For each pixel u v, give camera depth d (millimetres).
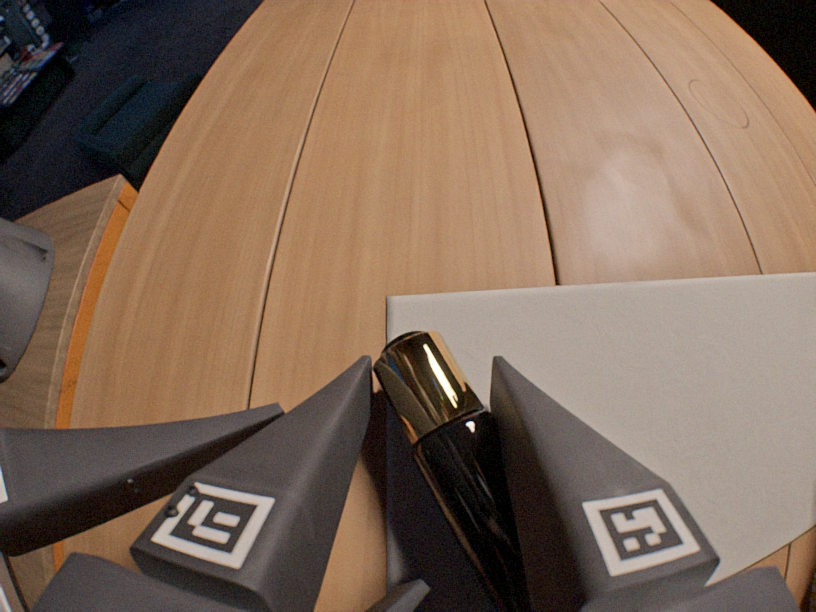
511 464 94
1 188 2067
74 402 170
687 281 151
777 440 109
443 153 202
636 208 172
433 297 166
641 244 163
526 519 73
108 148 1525
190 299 185
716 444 118
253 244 193
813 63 547
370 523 131
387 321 165
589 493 56
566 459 68
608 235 168
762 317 135
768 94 208
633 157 186
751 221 159
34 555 204
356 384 115
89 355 181
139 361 174
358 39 275
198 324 178
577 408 138
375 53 259
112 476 66
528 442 80
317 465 73
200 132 250
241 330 173
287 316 173
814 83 616
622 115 202
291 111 239
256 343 171
